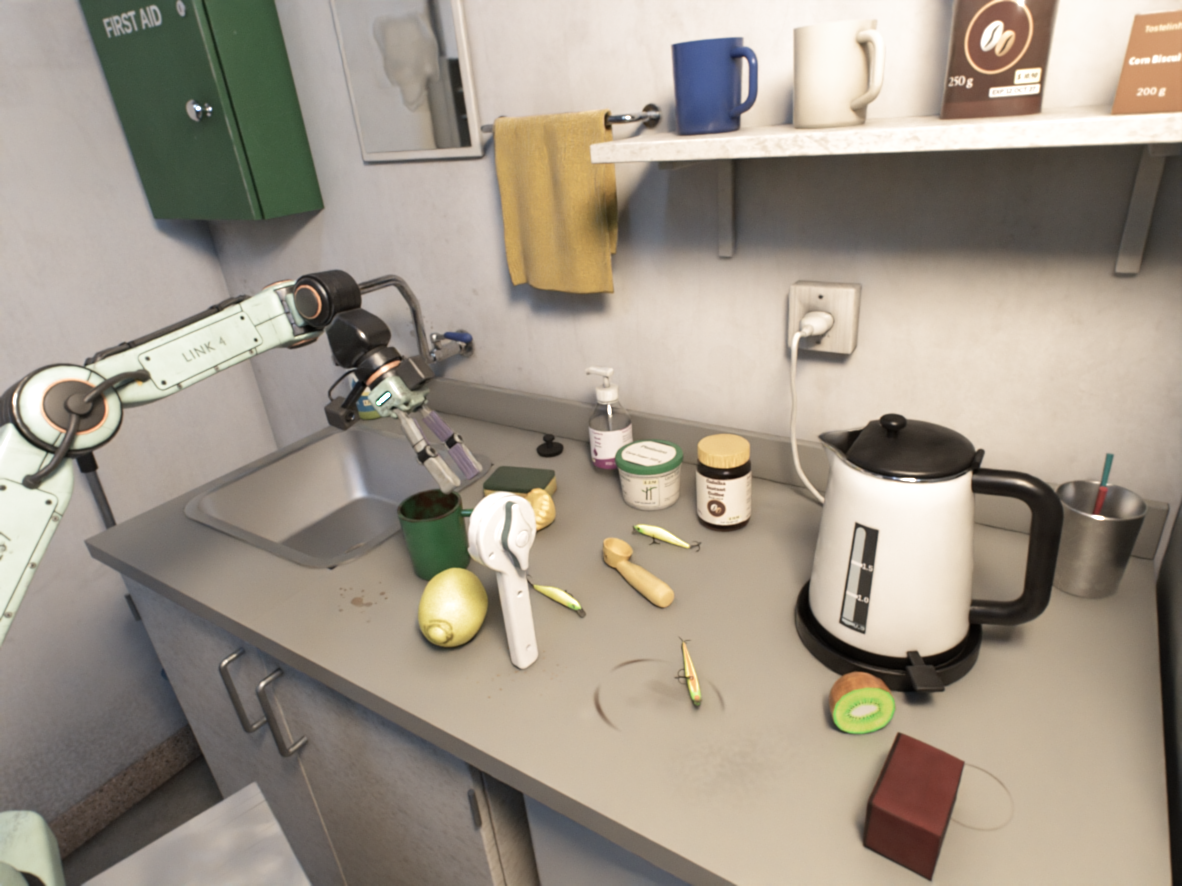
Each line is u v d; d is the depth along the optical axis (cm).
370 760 87.0
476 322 129.5
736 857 54.4
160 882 70.8
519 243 109.3
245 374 177.4
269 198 129.4
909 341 89.6
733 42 75.7
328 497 134.5
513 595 70.0
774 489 103.5
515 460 118.9
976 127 60.0
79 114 139.6
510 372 130.0
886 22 77.2
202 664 107.3
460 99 109.8
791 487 103.6
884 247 86.7
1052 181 75.0
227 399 174.7
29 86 132.4
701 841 55.8
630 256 106.4
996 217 79.1
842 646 70.0
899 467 61.7
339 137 129.2
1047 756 60.1
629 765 62.7
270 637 82.6
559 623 80.6
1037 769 59.1
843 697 61.7
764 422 105.6
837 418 99.1
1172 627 71.2
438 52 108.4
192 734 181.3
